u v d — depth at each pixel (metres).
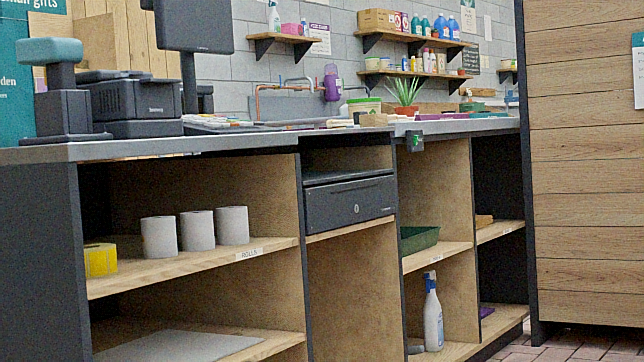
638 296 2.794
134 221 2.083
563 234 2.919
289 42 5.843
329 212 1.891
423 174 2.744
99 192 2.099
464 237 2.680
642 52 2.707
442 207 2.715
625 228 2.799
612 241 2.826
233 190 1.894
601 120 2.813
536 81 2.927
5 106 1.673
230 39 1.943
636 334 3.082
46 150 1.270
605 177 2.821
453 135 2.541
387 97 7.212
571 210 2.896
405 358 2.218
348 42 6.654
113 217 2.125
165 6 1.755
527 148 2.954
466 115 2.764
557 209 2.924
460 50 8.252
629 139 2.767
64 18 4.163
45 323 1.307
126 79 1.364
